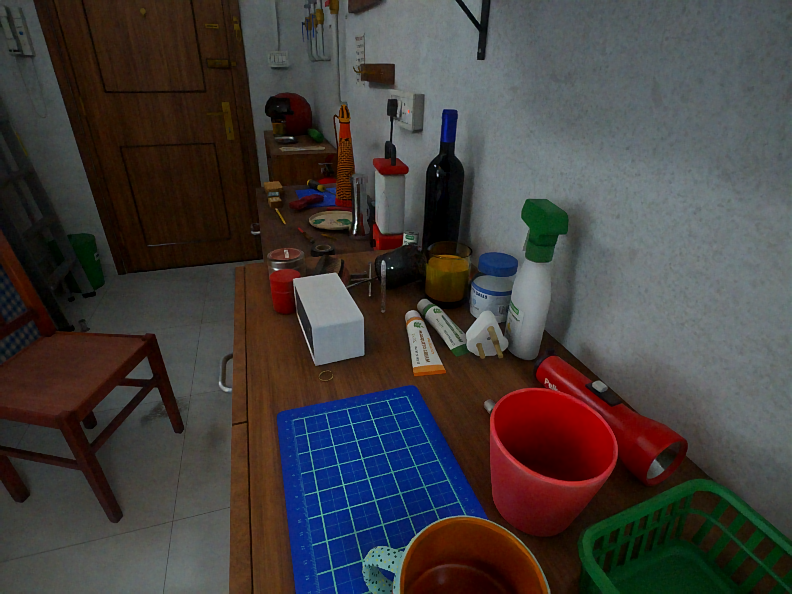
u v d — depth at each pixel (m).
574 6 0.517
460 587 0.321
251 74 2.487
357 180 1.130
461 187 0.809
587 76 0.514
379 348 0.613
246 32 2.381
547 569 0.344
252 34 2.394
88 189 2.491
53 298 2.064
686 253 0.422
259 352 0.596
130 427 1.617
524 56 0.624
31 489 1.362
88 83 2.262
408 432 0.470
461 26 0.788
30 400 1.123
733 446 0.399
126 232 2.678
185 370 1.930
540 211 0.515
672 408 0.461
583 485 0.308
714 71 0.371
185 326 2.251
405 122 1.059
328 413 0.492
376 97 1.366
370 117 1.464
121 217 2.628
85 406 1.127
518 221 0.698
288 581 0.331
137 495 1.361
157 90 2.380
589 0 0.493
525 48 0.619
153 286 2.641
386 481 0.413
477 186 0.813
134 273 2.796
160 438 1.575
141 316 2.327
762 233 0.352
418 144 1.074
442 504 0.392
